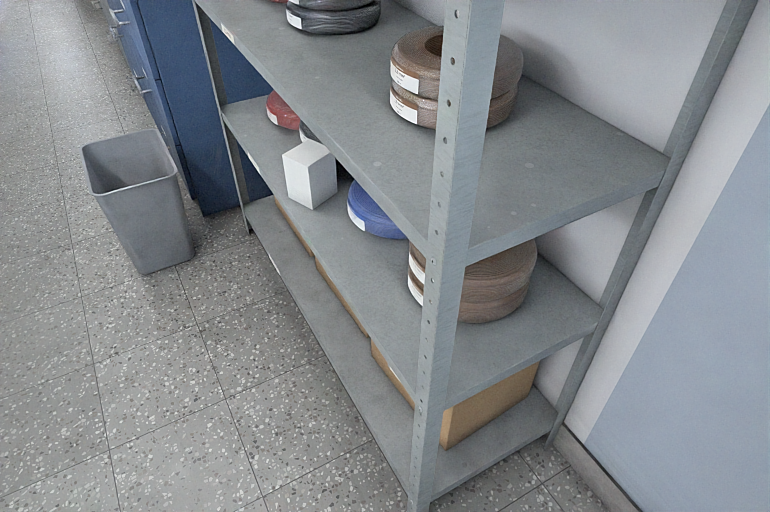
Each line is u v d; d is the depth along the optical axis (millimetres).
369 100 901
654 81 756
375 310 999
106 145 1737
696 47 687
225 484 1253
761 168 666
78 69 2981
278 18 1197
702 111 694
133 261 1724
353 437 1342
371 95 915
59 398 1424
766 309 723
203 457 1302
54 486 1249
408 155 773
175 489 1245
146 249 1705
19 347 1549
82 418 1380
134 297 1696
